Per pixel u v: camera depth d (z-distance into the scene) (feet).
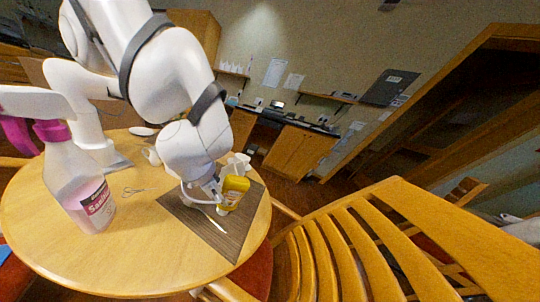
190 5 7.674
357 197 1.367
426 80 5.017
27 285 1.276
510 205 5.155
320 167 8.050
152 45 0.453
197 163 0.612
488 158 5.073
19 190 1.054
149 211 1.167
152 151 1.602
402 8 4.633
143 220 1.083
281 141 6.987
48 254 0.771
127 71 0.481
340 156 7.331
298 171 7.234
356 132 6.591
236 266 0.955
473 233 0.730
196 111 0.488
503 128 4.976
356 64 5.663
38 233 0.845
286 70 6.860
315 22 5.709
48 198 1.054
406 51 4.957
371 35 5.173
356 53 5.537
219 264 0.937
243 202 1.558
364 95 5.821
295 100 7.221
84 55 0.621
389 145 9.506
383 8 4.753
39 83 3.633
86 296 2.194
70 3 0.505
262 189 1.895
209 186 0.818
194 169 0.644
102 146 1.345
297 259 1.592
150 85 0.488
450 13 4.281
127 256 0.851
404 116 8.828
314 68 6.331
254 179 2.094
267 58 7.022
